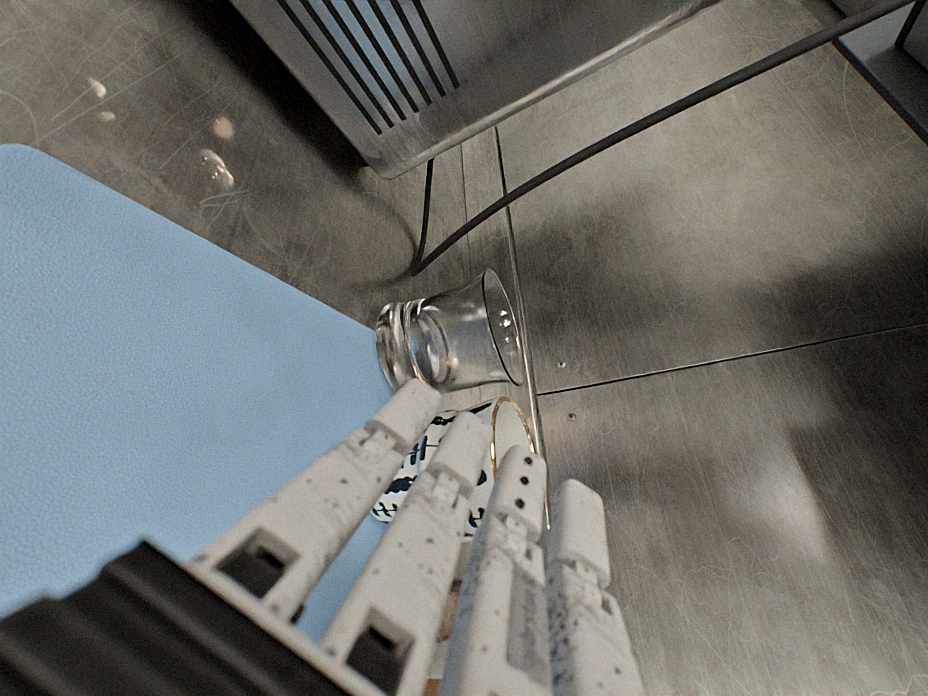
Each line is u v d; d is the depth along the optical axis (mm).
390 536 64
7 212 112
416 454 197
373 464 78
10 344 106
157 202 156
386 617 51
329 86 239
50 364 112
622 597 311
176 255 154
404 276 336
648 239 419
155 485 128
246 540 51
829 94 384
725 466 311
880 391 283
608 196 467
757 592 275
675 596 295
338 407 216
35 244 116
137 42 165
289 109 247
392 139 274
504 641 57
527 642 58
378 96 246
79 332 120
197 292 158
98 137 142
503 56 228
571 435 379
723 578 286
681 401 344
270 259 202
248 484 157
